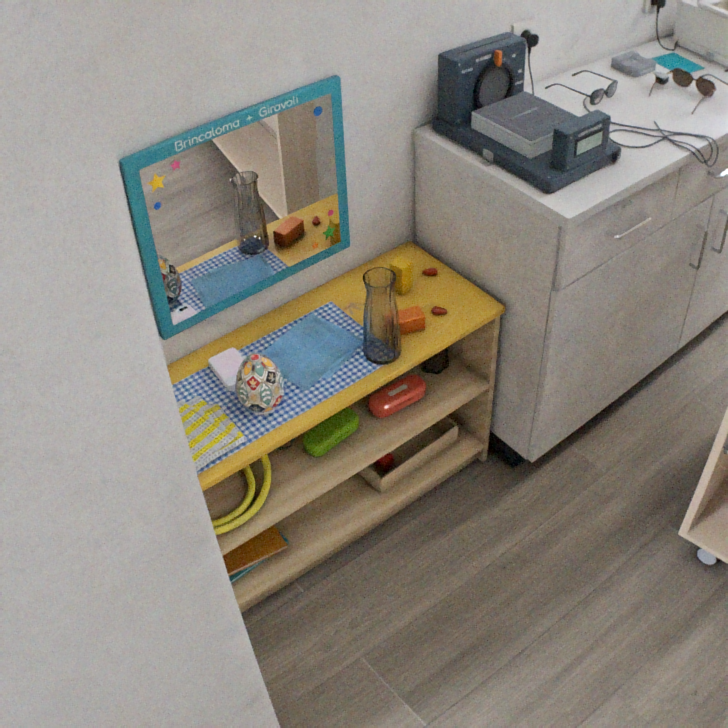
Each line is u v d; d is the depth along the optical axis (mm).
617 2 2161
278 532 2052
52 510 885
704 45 2255
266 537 2042
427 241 2117
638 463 2288
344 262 2042
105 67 1371
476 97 1844
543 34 2045
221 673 1308
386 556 2110
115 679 1131
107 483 921
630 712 1747
